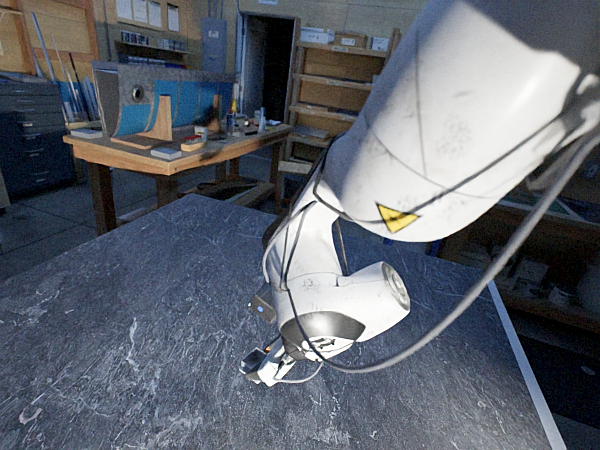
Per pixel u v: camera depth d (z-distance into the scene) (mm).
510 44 136
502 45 137
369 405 657
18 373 622
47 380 616
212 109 2541
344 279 389
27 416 556
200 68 5108
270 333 795
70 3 3269
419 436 614
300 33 4438
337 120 4704
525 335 2184
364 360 760
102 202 2121
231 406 616
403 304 409
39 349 673
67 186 3330
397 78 176
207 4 4709
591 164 2182
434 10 158
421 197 189
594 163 2175
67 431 543
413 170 183
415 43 167
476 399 707
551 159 2286
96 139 1951
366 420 628
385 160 191
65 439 532
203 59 4937
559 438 657
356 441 589
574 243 2435
